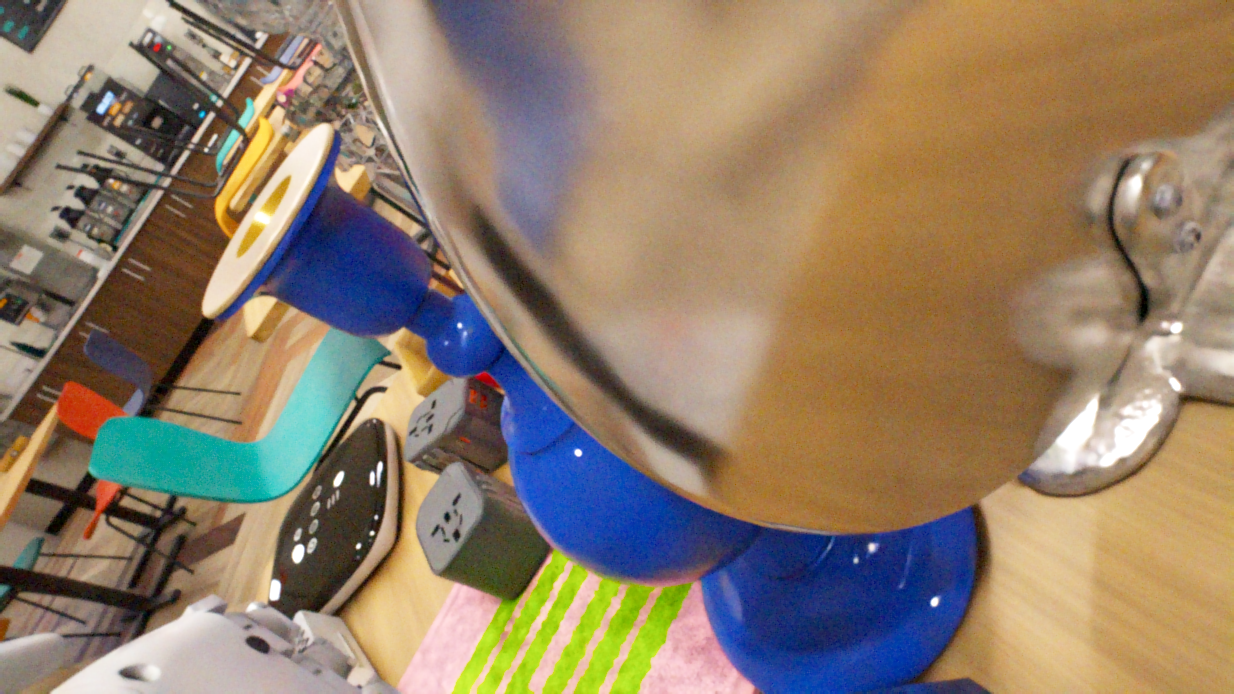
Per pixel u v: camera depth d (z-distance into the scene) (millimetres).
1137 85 221
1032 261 211
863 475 190
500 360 203
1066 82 202
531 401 209
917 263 185
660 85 136
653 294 144
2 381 6301
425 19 112
